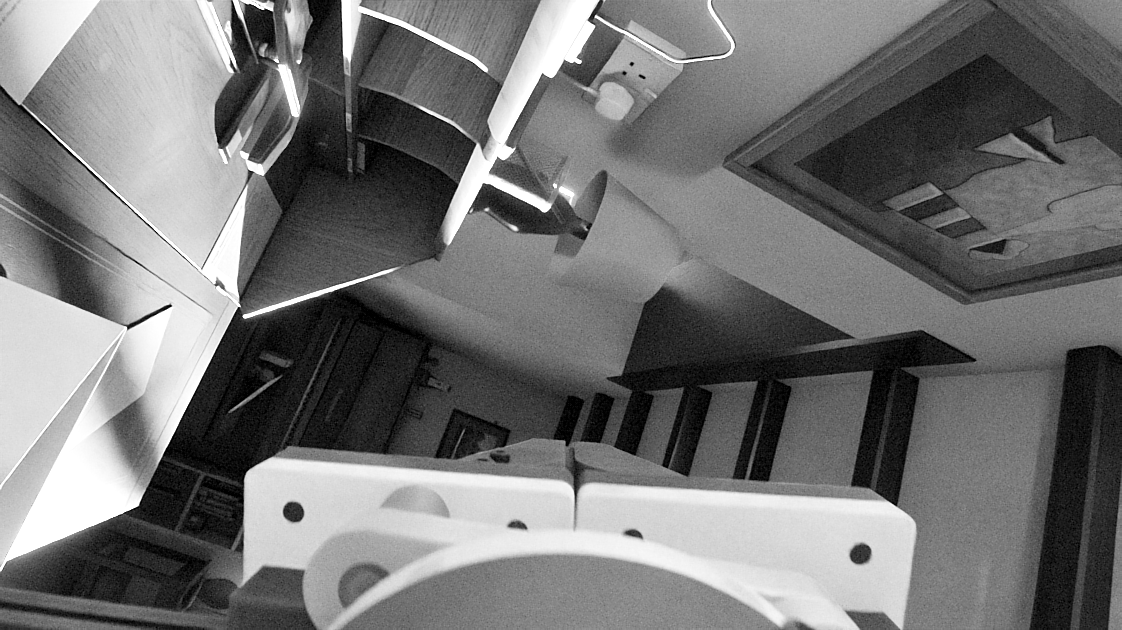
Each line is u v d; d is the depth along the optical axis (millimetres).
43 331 185
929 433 1372
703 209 1073
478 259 2489
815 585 57
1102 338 996
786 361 1661
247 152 581
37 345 182
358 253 958
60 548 2516
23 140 314
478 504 73
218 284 744
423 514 60
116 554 2785
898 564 72
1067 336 1032
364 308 3331
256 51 510
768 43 677
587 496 72
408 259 983
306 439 2987
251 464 2983
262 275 906
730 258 1215
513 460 123
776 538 72
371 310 3311
